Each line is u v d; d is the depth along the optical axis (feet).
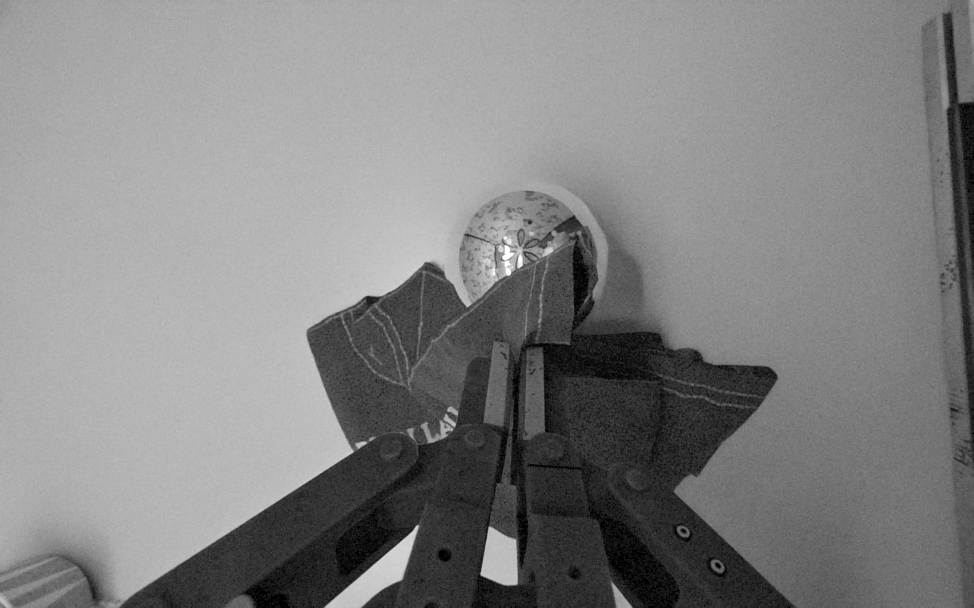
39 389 1.009
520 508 0.378
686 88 0.856
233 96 0.986
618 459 0.767
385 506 0.345
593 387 0.797
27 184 1.045
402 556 0.877
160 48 1.018
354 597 0.885
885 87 0.809
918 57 0.804
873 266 0.794
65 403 0.998
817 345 0.799
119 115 1.022
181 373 0.964
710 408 0.747
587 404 0.805
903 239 0.790
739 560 0.293
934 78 0.777
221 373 0.951
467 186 0.902
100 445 0.980
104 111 1.028
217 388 0.950
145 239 0.995
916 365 0.776
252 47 0.986
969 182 0.675
